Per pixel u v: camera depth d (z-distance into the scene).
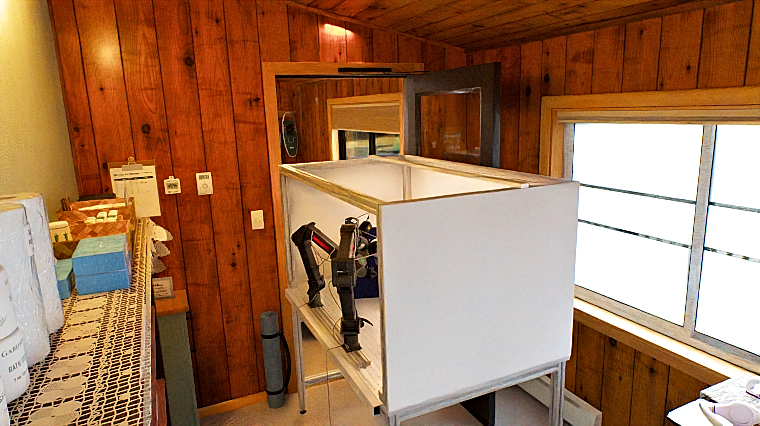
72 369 0.843
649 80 2.170
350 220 2.123
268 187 2.948
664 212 2.291
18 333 0.769
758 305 2.002
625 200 2.476
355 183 2.947
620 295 2.571
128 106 2.566
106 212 1.794
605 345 2.567
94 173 2.550
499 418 2.906
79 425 0.686
